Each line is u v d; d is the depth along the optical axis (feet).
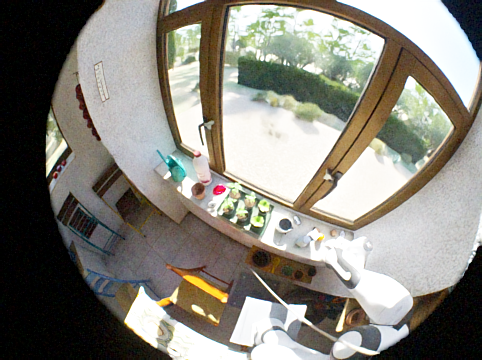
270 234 2.089
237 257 3.703
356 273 0.696
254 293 2.545
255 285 3.008
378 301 0.289
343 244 1.551
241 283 2.974
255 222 1.959
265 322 0.885
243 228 2.075
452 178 0.522
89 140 1.216
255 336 0.641
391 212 1.539
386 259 1.064
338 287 1.532
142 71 1.274
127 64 0.915
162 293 1.648
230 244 4.007
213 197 2.369
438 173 0.802
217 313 1.356
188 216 4.310
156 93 1.812
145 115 1.768
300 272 2.484
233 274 3.191
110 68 0.638
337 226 2.436
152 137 2.131
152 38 1.055
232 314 1.974
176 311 1.322
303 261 2.728
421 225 0.801
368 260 1.406
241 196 2.521
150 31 0.920
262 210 2.112
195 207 2.998
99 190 1.697
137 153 1.830
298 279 2.307
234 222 2.018
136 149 1.784
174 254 3.028
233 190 2.116
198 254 3.379
